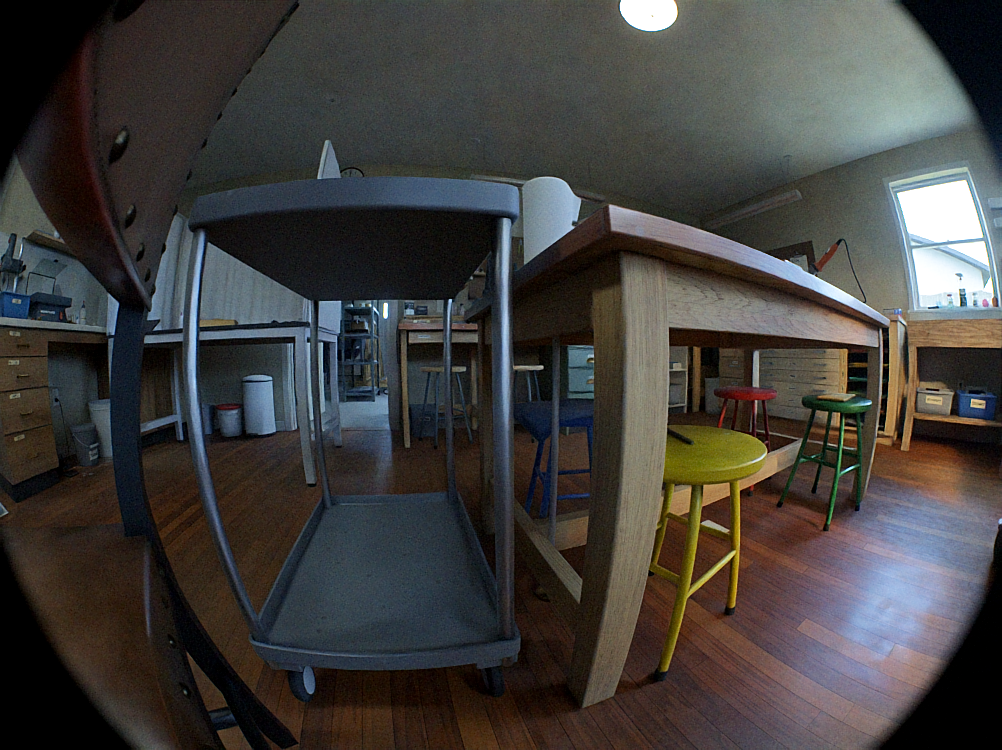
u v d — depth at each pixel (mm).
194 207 263
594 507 406
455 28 1188
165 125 72
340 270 582
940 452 702
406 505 957
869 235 1527
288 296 2032
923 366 1110
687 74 1375
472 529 771
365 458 1930
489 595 549
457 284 778
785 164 2012
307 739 222
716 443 548
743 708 250
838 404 752
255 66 1052
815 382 1852
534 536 701
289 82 1323
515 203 380
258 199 291
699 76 1359
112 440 152
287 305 2032
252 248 390
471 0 982
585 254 376
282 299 2019
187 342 279
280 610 407
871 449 762
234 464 1521
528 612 679
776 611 475
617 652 375
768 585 582
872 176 1296
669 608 621
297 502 1207
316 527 751
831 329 548
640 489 363
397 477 1641
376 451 2096
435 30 1187
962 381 667
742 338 1222
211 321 1341
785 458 1076
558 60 1465
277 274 551
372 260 539
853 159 1430
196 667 253
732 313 417
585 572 416
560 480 1616
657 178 2881
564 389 2582
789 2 437
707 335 1401
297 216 320
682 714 297
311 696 317
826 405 795
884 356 1520
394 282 724
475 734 317
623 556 362
